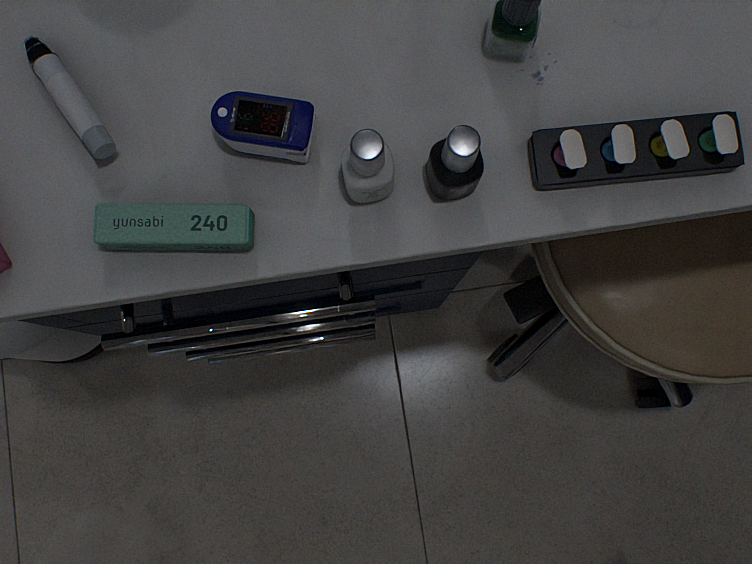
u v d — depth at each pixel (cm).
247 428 125.5
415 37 53.6
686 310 79.0
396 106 53.0
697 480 122.9
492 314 127.0
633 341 79.8
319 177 52.5
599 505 122.7
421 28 53.7
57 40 54.2
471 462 124.0
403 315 127.3
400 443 124.7
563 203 51.9
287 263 51.8
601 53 53.2
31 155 53.2
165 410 126.1
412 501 123.4
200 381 126.6
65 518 124.3
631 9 53.6
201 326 59.8
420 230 51.9
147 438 125.6
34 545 123.8
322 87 53.3
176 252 52.1
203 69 53.7
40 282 52.0
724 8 53.4
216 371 126.8
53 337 106.2
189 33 54.0
